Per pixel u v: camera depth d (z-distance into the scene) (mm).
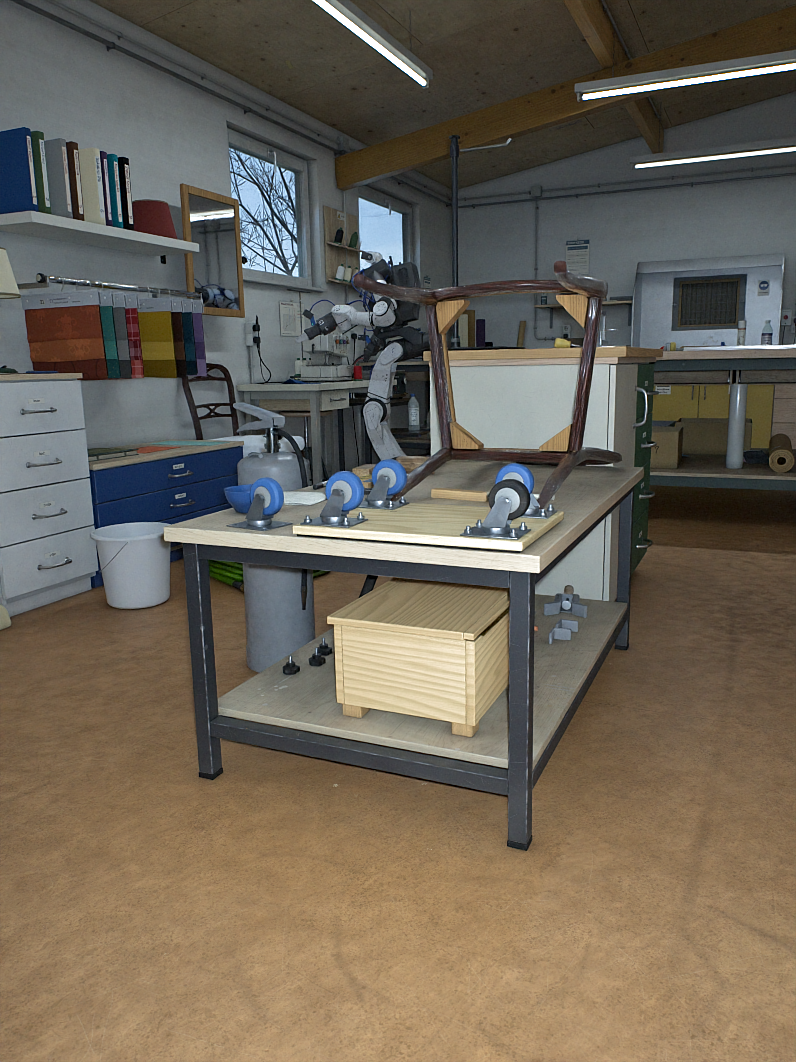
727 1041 1050
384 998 1132
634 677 2260
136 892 1372
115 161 3456
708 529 4200
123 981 1173
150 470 3471
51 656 2512
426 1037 1065
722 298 6865
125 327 3281
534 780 1488
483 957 1207
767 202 6681
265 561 1580
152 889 1379
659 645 2510
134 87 3875
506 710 1702
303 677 1903
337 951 1225
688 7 4655
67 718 2063
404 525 1496
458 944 1235
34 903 1348
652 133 6311
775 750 1826
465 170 7103
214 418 4592
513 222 7531
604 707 2069
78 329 3196
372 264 4436
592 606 2411
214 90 4413
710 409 6572
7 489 2821
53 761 1837
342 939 1250
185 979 1174
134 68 3867
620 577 2437
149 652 2532
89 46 3612
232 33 4087
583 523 1640
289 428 5317
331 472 5735
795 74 6069
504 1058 1031
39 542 2961
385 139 5988
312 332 4169
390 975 1175
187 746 1898
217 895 1360
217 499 3910
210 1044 1061
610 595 2608
